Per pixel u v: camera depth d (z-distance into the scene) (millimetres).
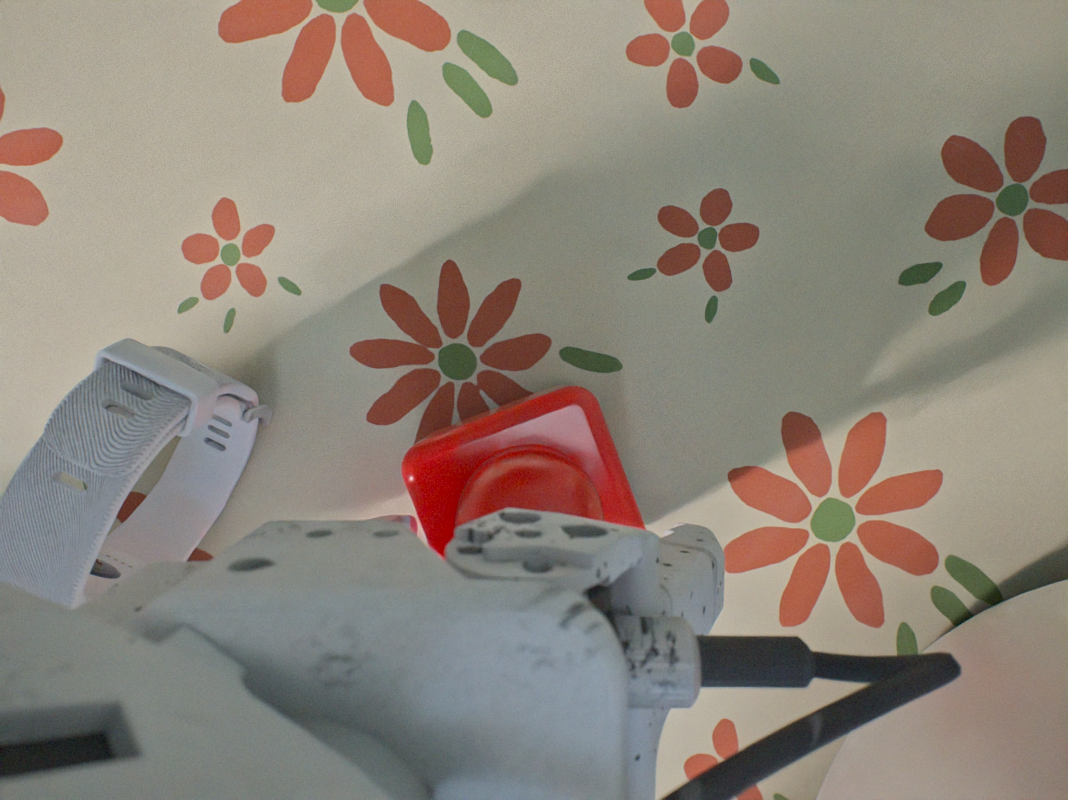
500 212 180
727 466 184
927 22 184
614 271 182
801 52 182
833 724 72
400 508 181
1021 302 186
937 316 185
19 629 51
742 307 183
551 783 62
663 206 182
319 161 178
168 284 178
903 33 183
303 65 178
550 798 62
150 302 178
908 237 185
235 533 180
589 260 182
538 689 61
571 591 64
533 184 181
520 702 61
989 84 185
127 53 176
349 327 180
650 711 91
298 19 177
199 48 177
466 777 62
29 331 177
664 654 81
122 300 177
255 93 177
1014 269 186
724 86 182
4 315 176
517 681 61
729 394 184
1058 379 187
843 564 186
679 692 80
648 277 182
